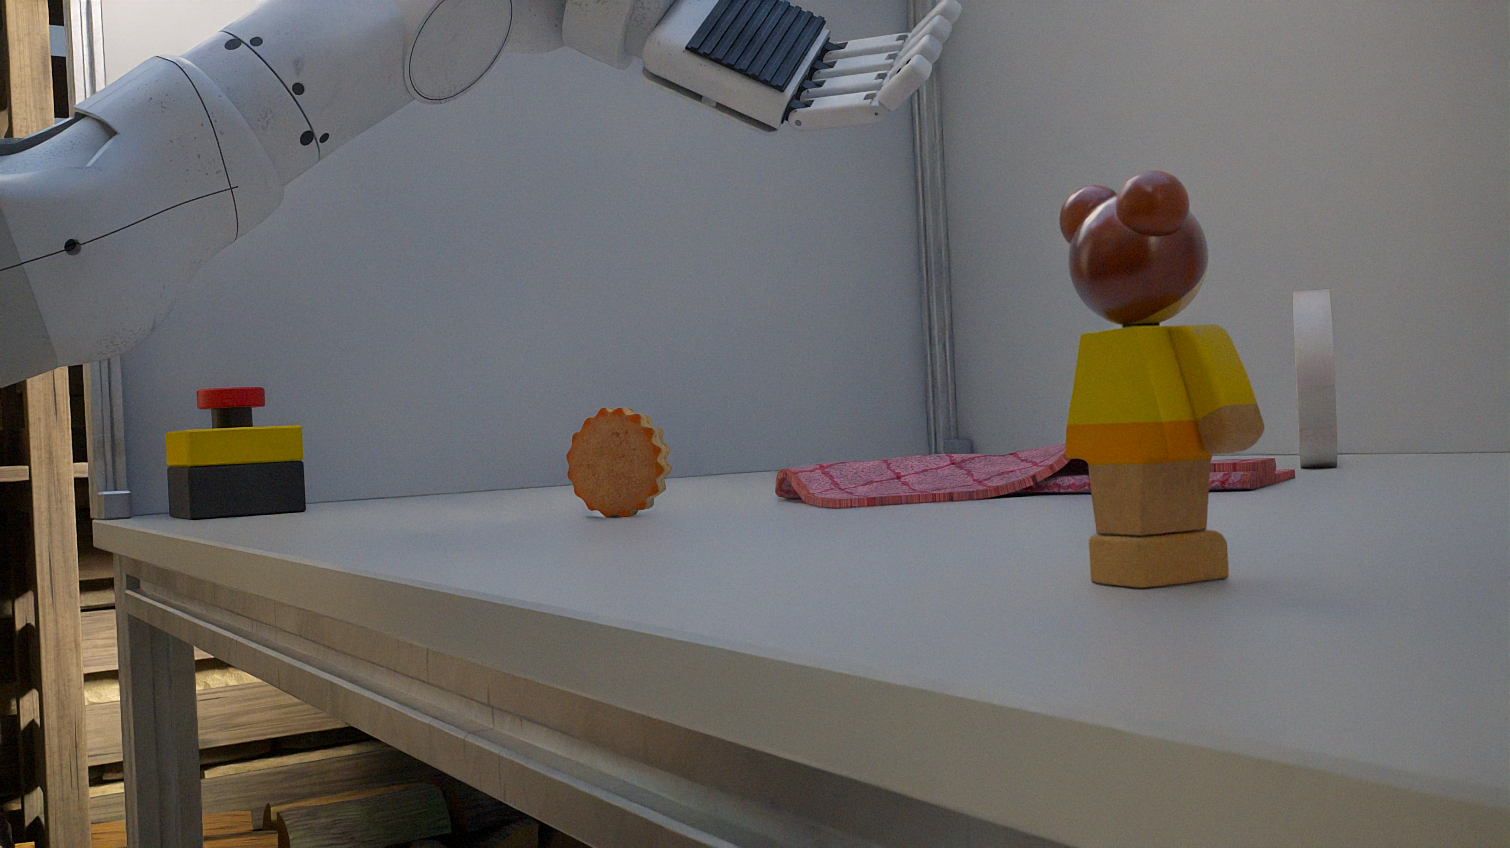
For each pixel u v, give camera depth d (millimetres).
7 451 2172
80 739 1887
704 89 773
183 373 987
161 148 652
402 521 730
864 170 1297
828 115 759
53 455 1878
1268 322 1029
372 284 1057
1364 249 962
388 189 1065
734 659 263
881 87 760
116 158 639
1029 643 245
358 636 494
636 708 298
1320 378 769
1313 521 461
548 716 361
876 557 412
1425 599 275
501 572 424
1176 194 303
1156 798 179
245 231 700
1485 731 167
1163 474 312
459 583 398
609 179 1161
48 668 1869
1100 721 187
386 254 1063
